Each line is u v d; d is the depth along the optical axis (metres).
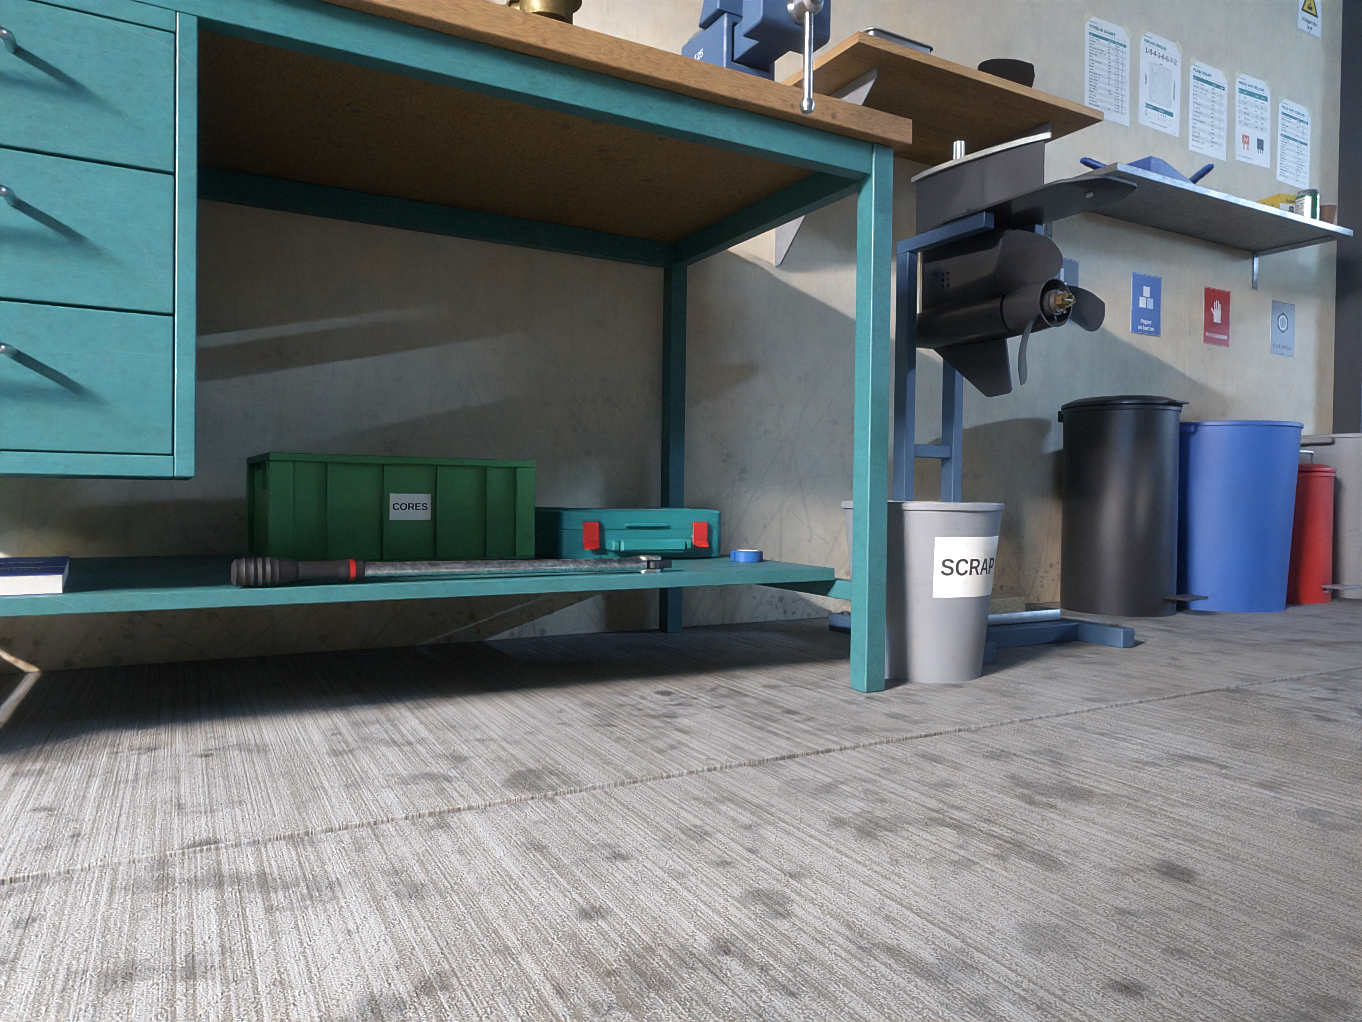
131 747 1.073
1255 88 3.155
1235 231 2.925
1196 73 2.991
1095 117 2.115
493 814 0.866
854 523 1.443
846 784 0.970
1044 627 1.915
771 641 1.906
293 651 1.688
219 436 1.623
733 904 0.683
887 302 1.425
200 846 0.781
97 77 0.922
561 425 1.937
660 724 1.211
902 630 1.510
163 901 0.676
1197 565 2.558
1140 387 2.879
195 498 1.606
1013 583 2.615
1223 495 2.511
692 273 2.086
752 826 0.844
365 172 1.575
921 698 1.388
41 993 0.553
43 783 0.940
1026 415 2.630
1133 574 2.384
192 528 1.605
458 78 1.101
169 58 0.952
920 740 1.149
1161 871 0.755
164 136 0.951
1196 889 0.721
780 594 2.220
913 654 1.507
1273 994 0.570
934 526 1.476
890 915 0.669
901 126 1.407
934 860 0.771
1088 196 1.745
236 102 1.296
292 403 1.680
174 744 1.088
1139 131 2.855
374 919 0.652
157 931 0.631
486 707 1.293
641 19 2.013
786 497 2.224
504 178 1.595
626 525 1.590
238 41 1.119
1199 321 3.023
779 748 1.104
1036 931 0.647
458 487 1.421
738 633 2.009
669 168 1.535
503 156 1.490
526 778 0.976
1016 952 0.617
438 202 1.733
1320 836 0.839
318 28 1.021
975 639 1.524
